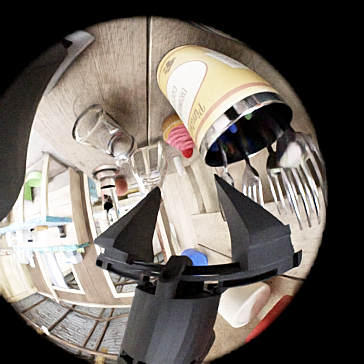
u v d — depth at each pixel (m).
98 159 0.247
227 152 0.116
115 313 1.499
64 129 0.129
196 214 0.400
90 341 0.514
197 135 0.073
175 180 0.891
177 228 1.200
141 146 0.249
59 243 1.195
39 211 1.280
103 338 0.679
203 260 0.311
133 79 0.092
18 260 1.031
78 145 0.179
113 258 0.083
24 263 1.215
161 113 0.163
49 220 0.847
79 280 1.348
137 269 0.076
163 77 0.076
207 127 0.057
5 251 0.750
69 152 0.185
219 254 0.265
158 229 1.640
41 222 0.791
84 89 0.083
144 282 0.066
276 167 0.059
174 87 0.069
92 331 0.795
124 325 1.051
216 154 0.116
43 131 0.108
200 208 0.407
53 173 1.310
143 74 0.087
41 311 0.609
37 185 1.226
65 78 0.055
